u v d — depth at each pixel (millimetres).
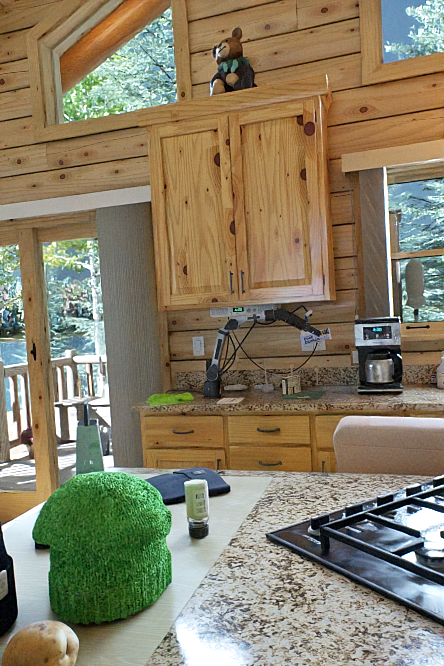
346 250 3125
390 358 2755
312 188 2835
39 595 912
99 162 3559
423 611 787
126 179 3489
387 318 2690
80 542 794
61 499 832
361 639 743
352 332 3133
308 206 2846
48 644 663
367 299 2985
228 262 2985
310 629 772
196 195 3020
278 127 2871
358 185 3057
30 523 1244
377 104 3031
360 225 3065
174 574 953
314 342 3187
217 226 2994
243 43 3244
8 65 3695
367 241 2973
